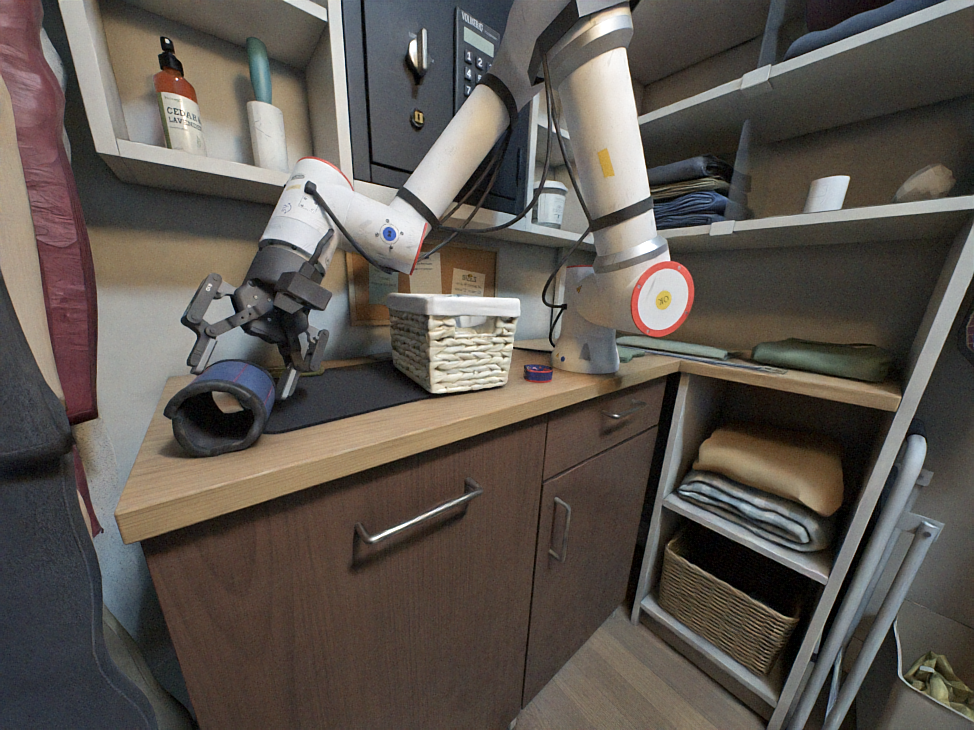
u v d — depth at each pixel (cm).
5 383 22.0
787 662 88.9
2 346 21.7
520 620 67.5
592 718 84.4
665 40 93.3
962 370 74.5
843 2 65.7
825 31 60.5
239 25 48.5
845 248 85.4
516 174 74.3
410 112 56.8
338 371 61.5
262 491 29.2
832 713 72.8
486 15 61.5
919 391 56.4
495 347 51.5
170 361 56.6
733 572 112.0
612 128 44.1
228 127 54.3
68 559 26.9
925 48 55.9
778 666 87.9
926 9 50.3
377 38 51.5
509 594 62.5
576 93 43.9
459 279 88.2
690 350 89.5
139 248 51.3
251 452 32.3
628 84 43.2
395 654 47.2
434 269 82.9
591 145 45.9
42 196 31.8
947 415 77.0
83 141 45.6
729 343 108.0
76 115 44.8
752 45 93.0
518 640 69.0
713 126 84.0
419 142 59.3
